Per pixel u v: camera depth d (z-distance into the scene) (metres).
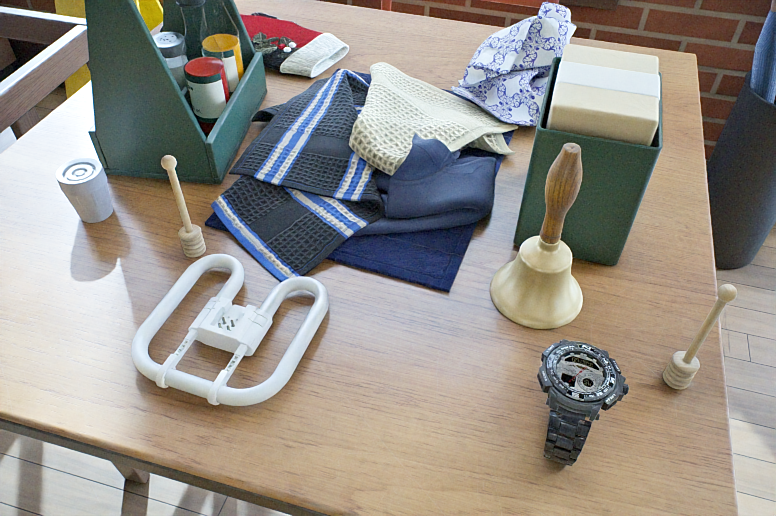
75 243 0.613
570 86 0.536
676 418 0.490
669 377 0.507
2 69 2.123
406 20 0.960
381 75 0.794
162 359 0.521
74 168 0.612
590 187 0.549
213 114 0.705
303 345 0.514
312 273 0.591
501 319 0.556
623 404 0.498
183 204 0.565
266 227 0.622
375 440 0.473
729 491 0.450
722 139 1.501
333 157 0.672
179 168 0.669
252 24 0.898
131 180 0.682
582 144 0.523
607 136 0.521
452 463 0.461
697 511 0.440
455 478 0.453
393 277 0.589
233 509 1.192
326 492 0.444
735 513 0.440
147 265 0.595
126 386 0.502
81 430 0.475
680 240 0.630
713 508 0.442
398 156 0.634
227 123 0.678
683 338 0.545
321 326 0.547
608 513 0.438
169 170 0.536
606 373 0.452
